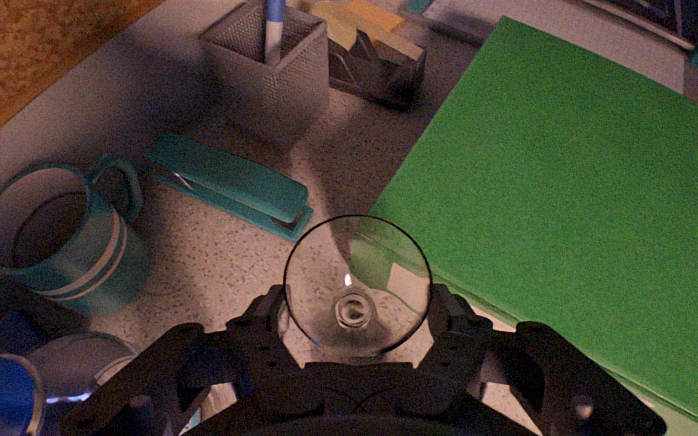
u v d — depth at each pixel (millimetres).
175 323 287
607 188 259
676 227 244
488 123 286
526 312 215
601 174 265
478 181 259
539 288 223
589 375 93
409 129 385
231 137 377
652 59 439
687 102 308
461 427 80
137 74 303
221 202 331
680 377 195
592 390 87
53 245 285
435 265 229
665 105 304
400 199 252
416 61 358
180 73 344
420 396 78
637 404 80
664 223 245
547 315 215
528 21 464
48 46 214
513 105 296
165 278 304
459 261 231
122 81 294
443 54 443
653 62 436
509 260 231
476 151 272
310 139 377
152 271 307
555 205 251
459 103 296
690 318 212
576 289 222
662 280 225
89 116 283
